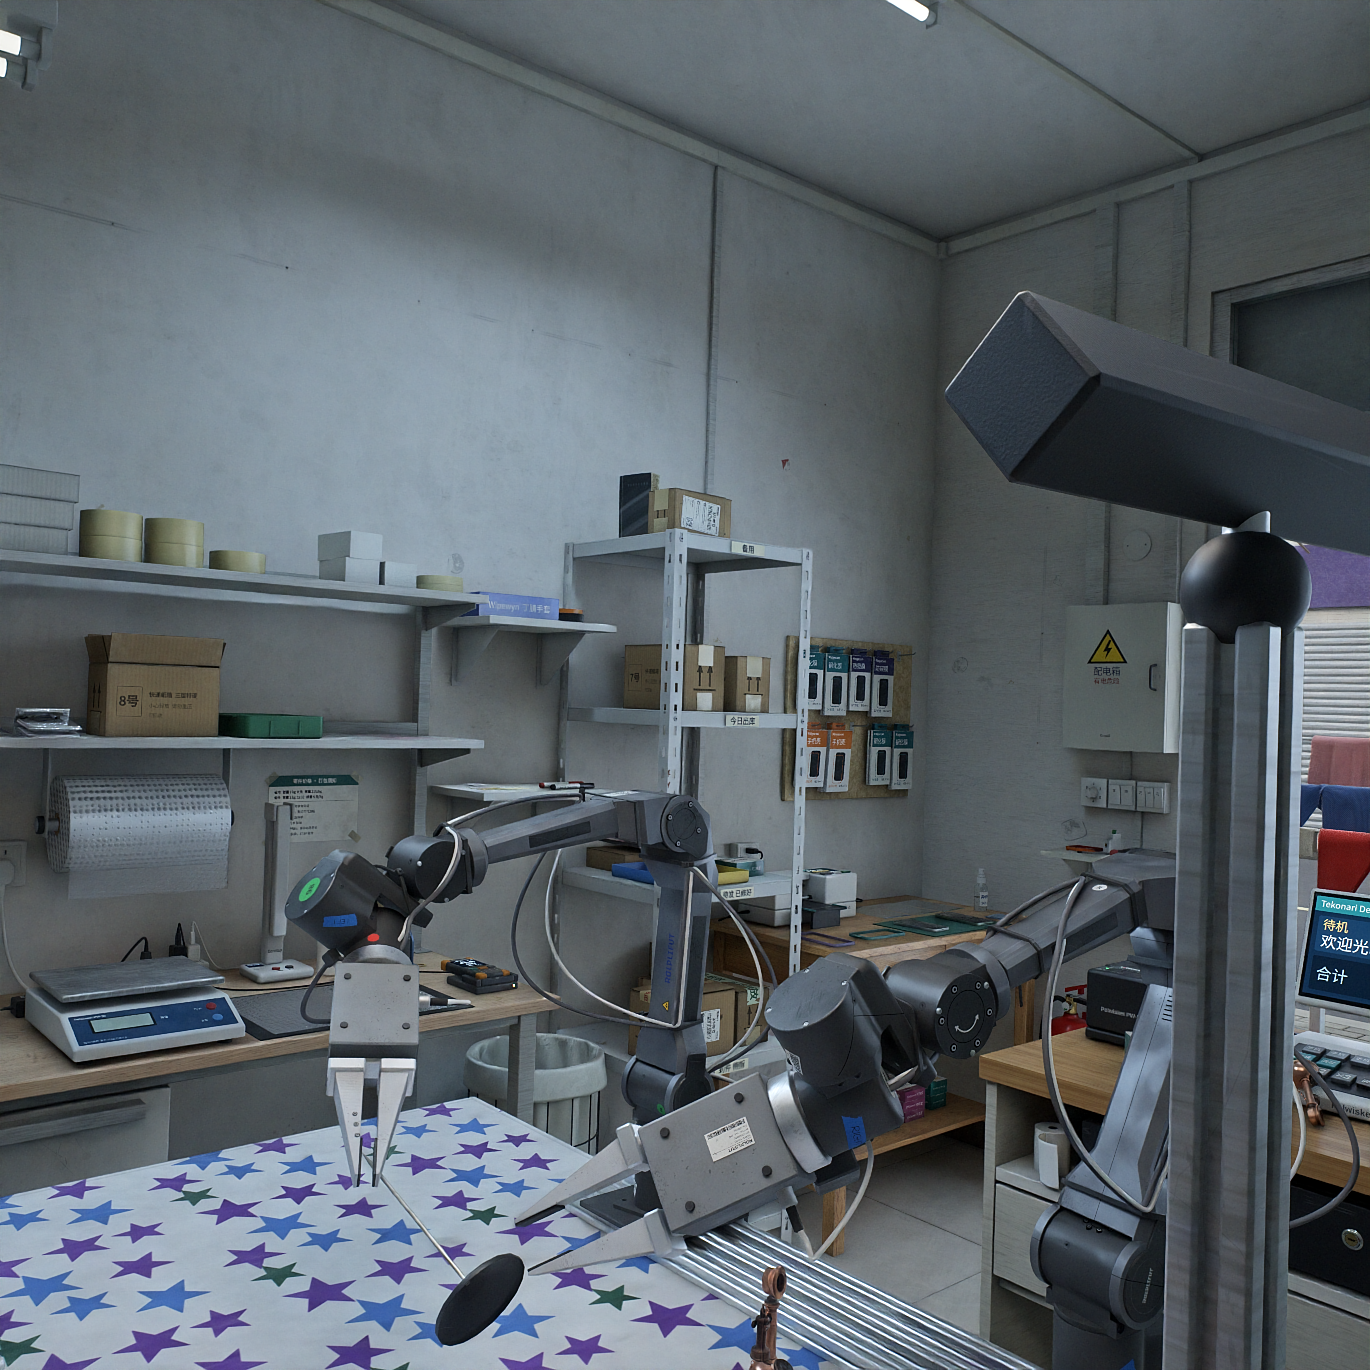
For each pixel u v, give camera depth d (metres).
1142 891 0.908
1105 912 0.886
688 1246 1.250
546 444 3.149
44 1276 1.153
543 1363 1.030
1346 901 1.643
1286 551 0.273
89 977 2.101
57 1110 1.905
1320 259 3.235
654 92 3.238
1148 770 3.554
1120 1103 0.945
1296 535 0.294
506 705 3.080
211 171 2.591
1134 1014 1.758
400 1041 0.954
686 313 3.450
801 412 3.754
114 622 2.476
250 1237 1.249
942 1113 3.701
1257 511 0.278
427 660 2.881
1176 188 3.521
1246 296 3.397
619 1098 3.327
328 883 1.026
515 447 3.088
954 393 0.244
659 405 3.390
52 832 2.293
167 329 2.537
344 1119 0.899
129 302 2.488
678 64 3.092
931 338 4.158
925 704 4.160
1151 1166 0.910
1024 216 3.936
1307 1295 1.384
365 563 2.579
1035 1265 0.931
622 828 1.225
